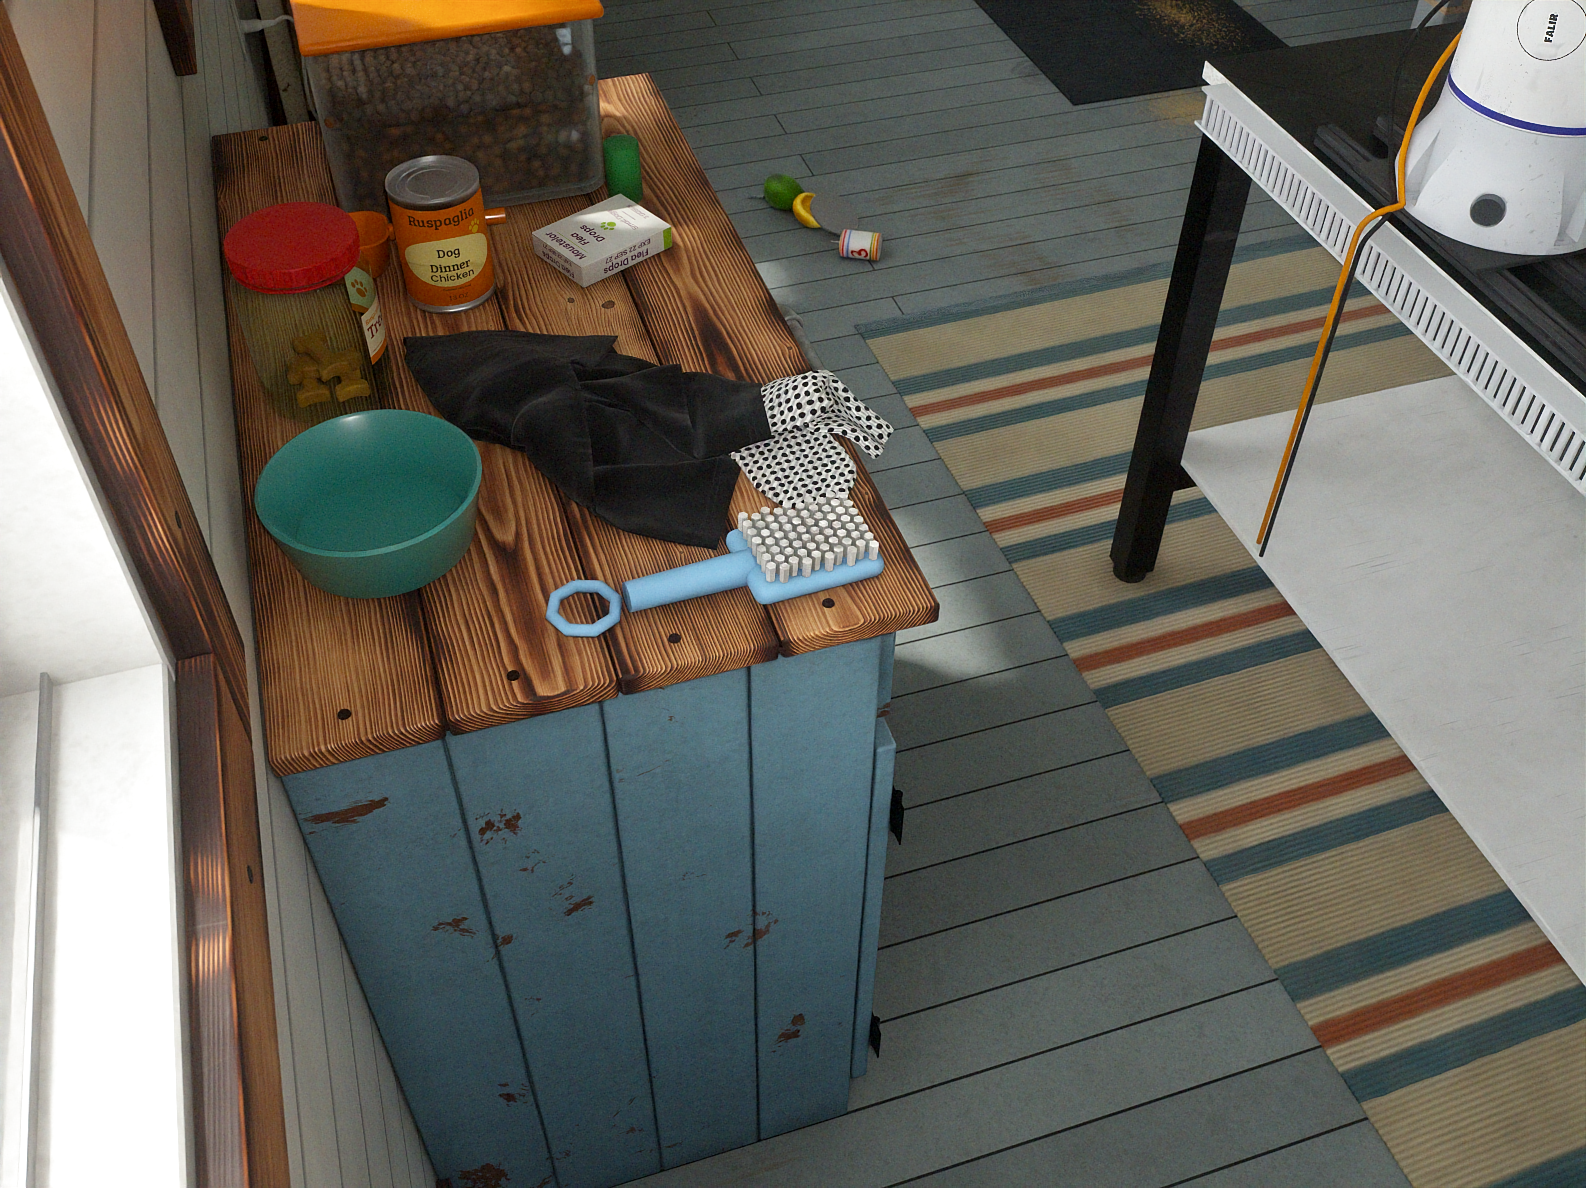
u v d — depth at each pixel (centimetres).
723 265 132.1
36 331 57.4
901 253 278.1
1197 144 307.8
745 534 103.6
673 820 112.7
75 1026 56.0
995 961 172.6
